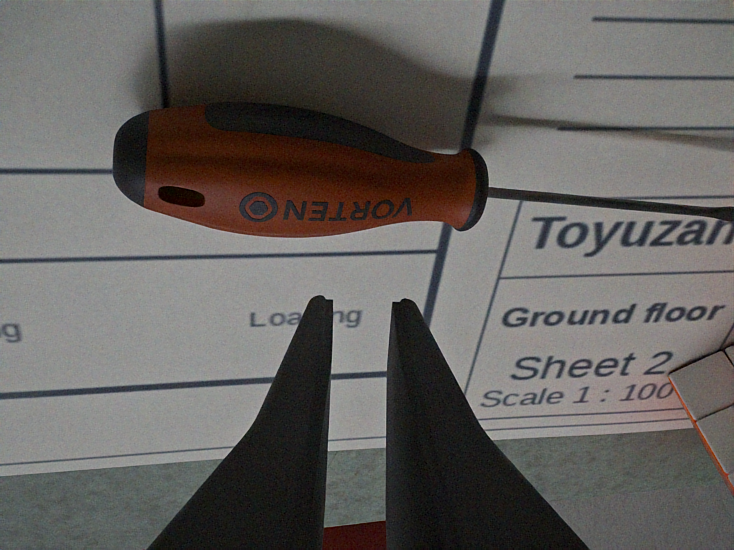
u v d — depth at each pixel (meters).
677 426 0.282
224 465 0.074
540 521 0.070
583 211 0.207
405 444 0.088
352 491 0.280
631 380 0.260
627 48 0.177
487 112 0.182
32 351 0.210
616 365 0.253
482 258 0.213
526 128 0.187
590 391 0.261
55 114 0.166
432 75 0.173
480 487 0.073
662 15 0.173
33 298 0.198
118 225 0.187
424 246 0.207
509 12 0.166
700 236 0.220
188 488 0.263
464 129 0.184
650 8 0.171
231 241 0.195
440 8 0.163
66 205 0.181
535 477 0.292
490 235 0.208
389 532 0.100
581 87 0.182
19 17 0.152
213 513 0.068
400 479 0.091
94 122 0.169
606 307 0.234
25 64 0.158
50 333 0.207
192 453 0.250
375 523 1.003
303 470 0.074
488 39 0.170
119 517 0.268
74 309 0.202
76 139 0.171
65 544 0.273
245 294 0.208
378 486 0.280
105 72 0.161
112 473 0.251
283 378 0.087
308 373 0.088
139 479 0.255
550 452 0.283
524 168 0.195
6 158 0.171
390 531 0.099
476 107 0.181
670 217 0.214
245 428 0.246
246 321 0.215
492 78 0.176
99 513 0.264
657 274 0.228
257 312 0.213
